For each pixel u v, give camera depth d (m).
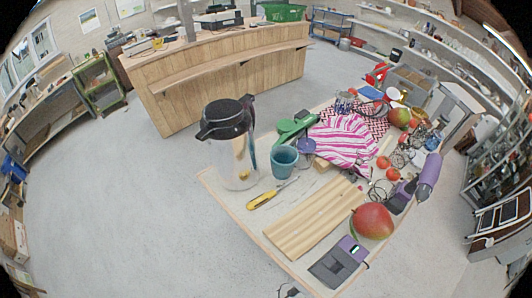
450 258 0.970
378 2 2.406
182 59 1.318
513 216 0.543
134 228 1.232
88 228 1.176
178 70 1.371
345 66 2.895
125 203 1.361
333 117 0.766
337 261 0.415
